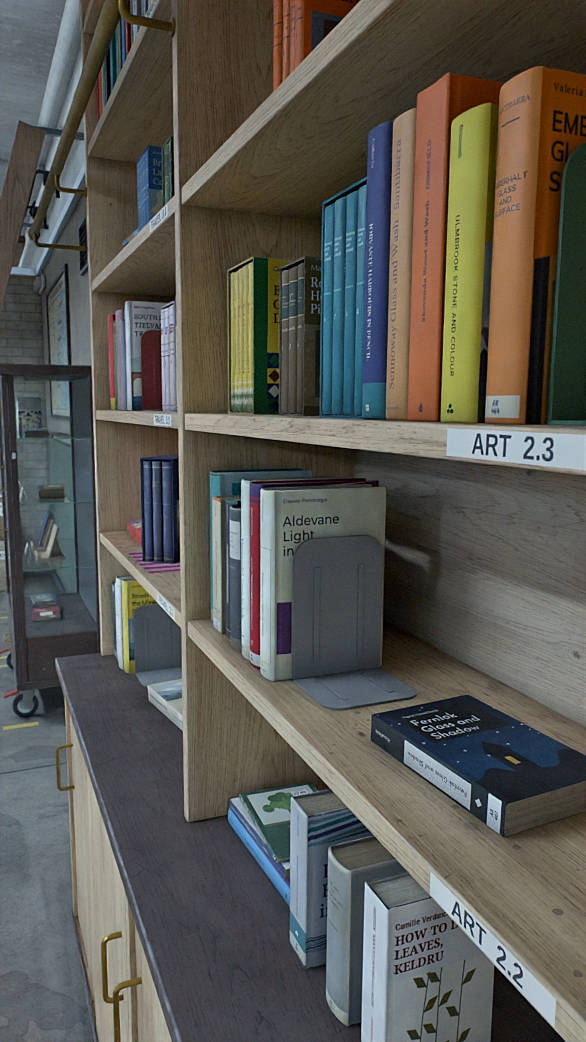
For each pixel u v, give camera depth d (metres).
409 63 0.635
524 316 0.478
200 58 1.067
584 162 0.467
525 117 0.463
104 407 1.960
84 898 1.935
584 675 0.795
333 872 0.821
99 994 1.641
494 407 0.502
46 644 3.694
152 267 1.574
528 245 0.471
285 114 0.747
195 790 1.227
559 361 0.482
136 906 1.026
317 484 0.949
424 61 0.631
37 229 2.416
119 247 1.917
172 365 1.420
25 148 1.994
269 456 1.193
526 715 0.824
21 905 2.342
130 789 1.338
